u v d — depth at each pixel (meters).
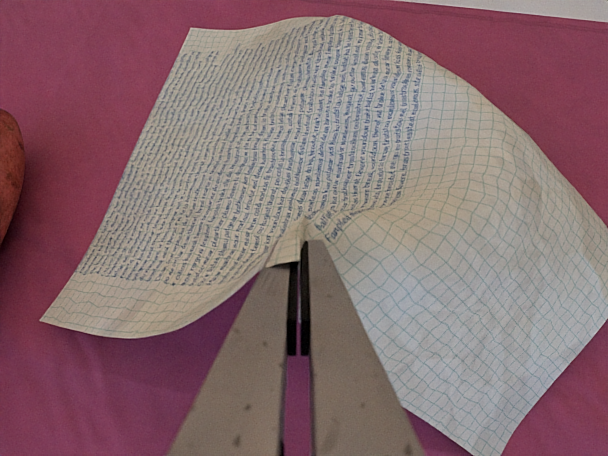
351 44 0.161
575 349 0.142
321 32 0.171
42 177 0.197
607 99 0.201
